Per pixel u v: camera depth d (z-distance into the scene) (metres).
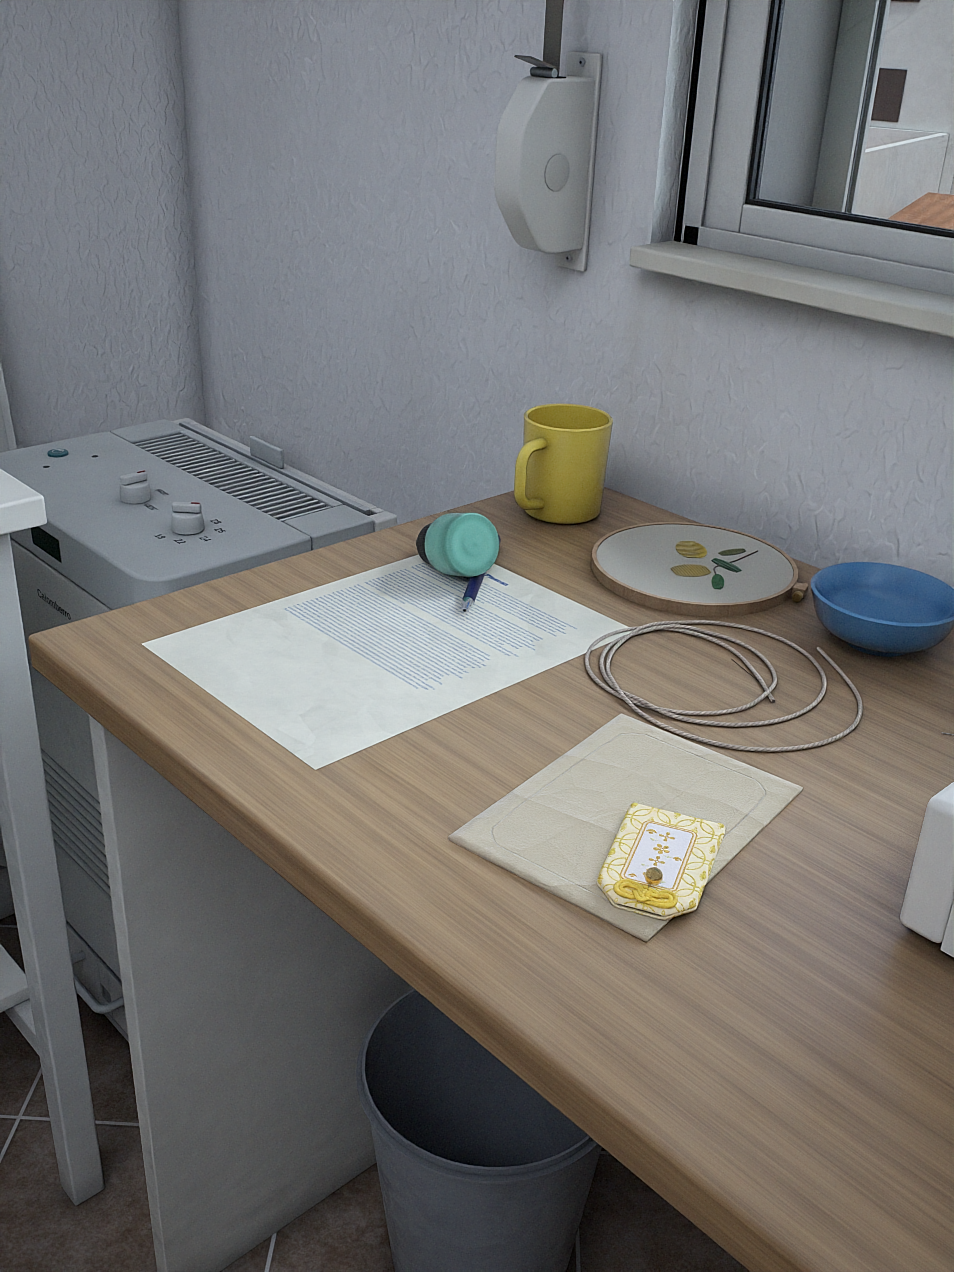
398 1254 1.208
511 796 0.728
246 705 0.816
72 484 1.274
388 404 1.480
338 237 1.459
